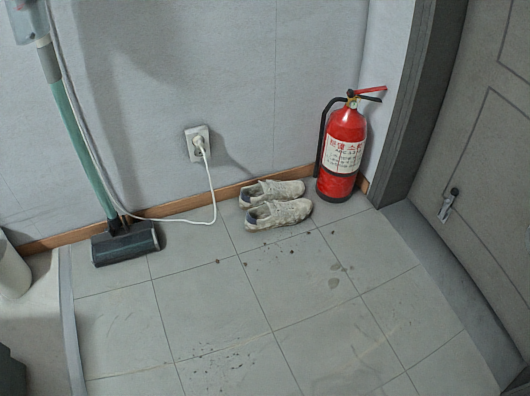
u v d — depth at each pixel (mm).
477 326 807
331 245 1085
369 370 767
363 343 829
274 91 989
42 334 817
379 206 1176
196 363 802
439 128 946
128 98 822
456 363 735
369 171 1190
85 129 827
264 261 1047
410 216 1159
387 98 961
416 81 795
